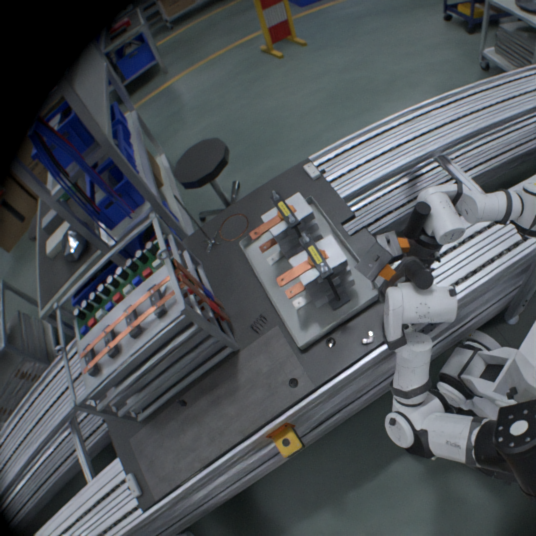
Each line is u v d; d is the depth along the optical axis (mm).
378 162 1436
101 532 1022
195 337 1026
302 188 1364
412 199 1884
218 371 1167
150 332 852
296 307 1193
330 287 1136
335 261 1058
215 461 1124
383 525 1730
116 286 977
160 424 1116
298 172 1388
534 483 626
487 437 671
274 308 1228
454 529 1722
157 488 1054
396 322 695
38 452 1191
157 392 1106
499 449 612
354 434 1853
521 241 1325
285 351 1184
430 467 1808
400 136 1477
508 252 1343
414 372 766
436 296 696
